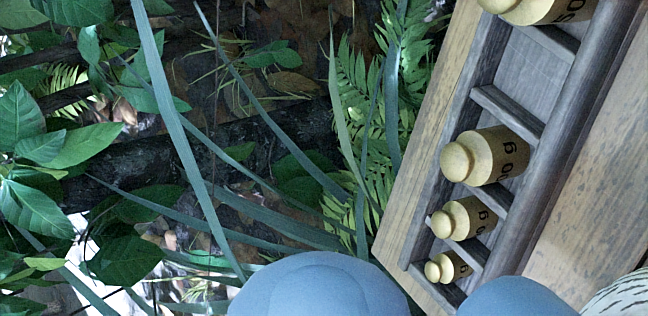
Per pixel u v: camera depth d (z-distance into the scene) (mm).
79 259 3957
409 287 519
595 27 325
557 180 385
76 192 1449
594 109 361
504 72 395
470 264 430
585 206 387
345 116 1564
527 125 376
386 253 530
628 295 243
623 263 377
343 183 1564
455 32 427
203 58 2084
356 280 95
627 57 346
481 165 384
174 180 1575
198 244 2446
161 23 2112
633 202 363
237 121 1683
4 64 1551
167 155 1552
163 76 790
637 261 371
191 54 2003
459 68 431
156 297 3174
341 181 1566
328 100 1815
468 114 409
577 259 399
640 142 352
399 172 497
